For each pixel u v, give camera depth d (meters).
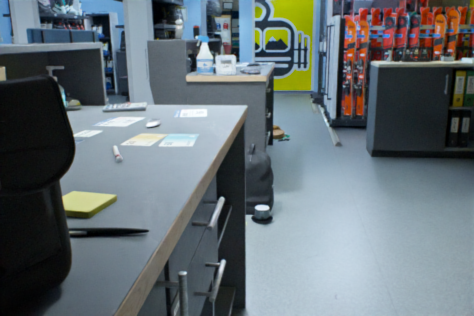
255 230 2.708
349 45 5.506
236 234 1.849
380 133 4.186
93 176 0.864
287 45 9.240
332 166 4.015
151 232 0.612
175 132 1.256
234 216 1.830
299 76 9.372
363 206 3.068
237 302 1.928
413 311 1.897
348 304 1.952
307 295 2.023
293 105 7.579
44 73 1.721
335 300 1.982
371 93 4.356
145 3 6.279
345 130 5.533
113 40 8.942
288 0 9.019
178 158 0.986
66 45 1.453
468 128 4.170
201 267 1.044
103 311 0.437
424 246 2.478
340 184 3.527
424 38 5.578
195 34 4.439
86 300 0.455
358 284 2.107
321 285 2.103
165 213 0.678
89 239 0.593
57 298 0.459
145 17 6.327
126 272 0.509
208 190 1.117
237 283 1.905
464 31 5.330
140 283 0.505
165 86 3.169
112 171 0.895
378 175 3.742
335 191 3.370
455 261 2.310
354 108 6.157
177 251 0.814
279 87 9.473
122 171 0.894
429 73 4.006
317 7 8.946
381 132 4.182
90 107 1.730
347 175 3.752
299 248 2.472
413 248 2.456
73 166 0.933
